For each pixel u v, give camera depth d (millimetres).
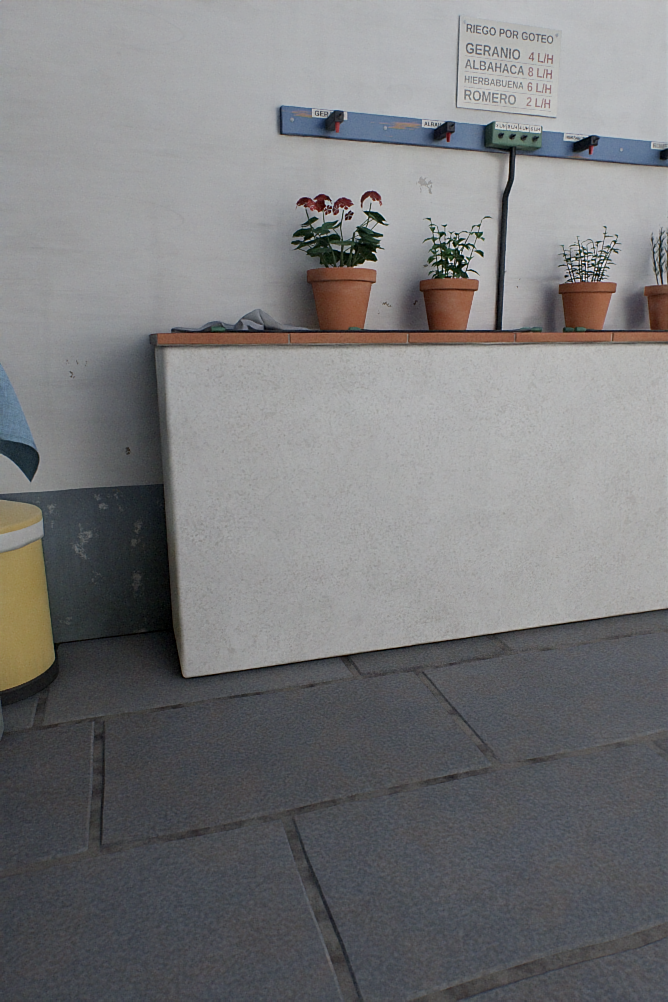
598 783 1255
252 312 1601
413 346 1622
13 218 1590
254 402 1537
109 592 1850
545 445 1791
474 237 1936
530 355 1719
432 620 1807
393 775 1281
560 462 1817
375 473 1664
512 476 1782
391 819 1165
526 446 1774
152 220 1679
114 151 1621
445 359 1652
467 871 1052
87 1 1538
